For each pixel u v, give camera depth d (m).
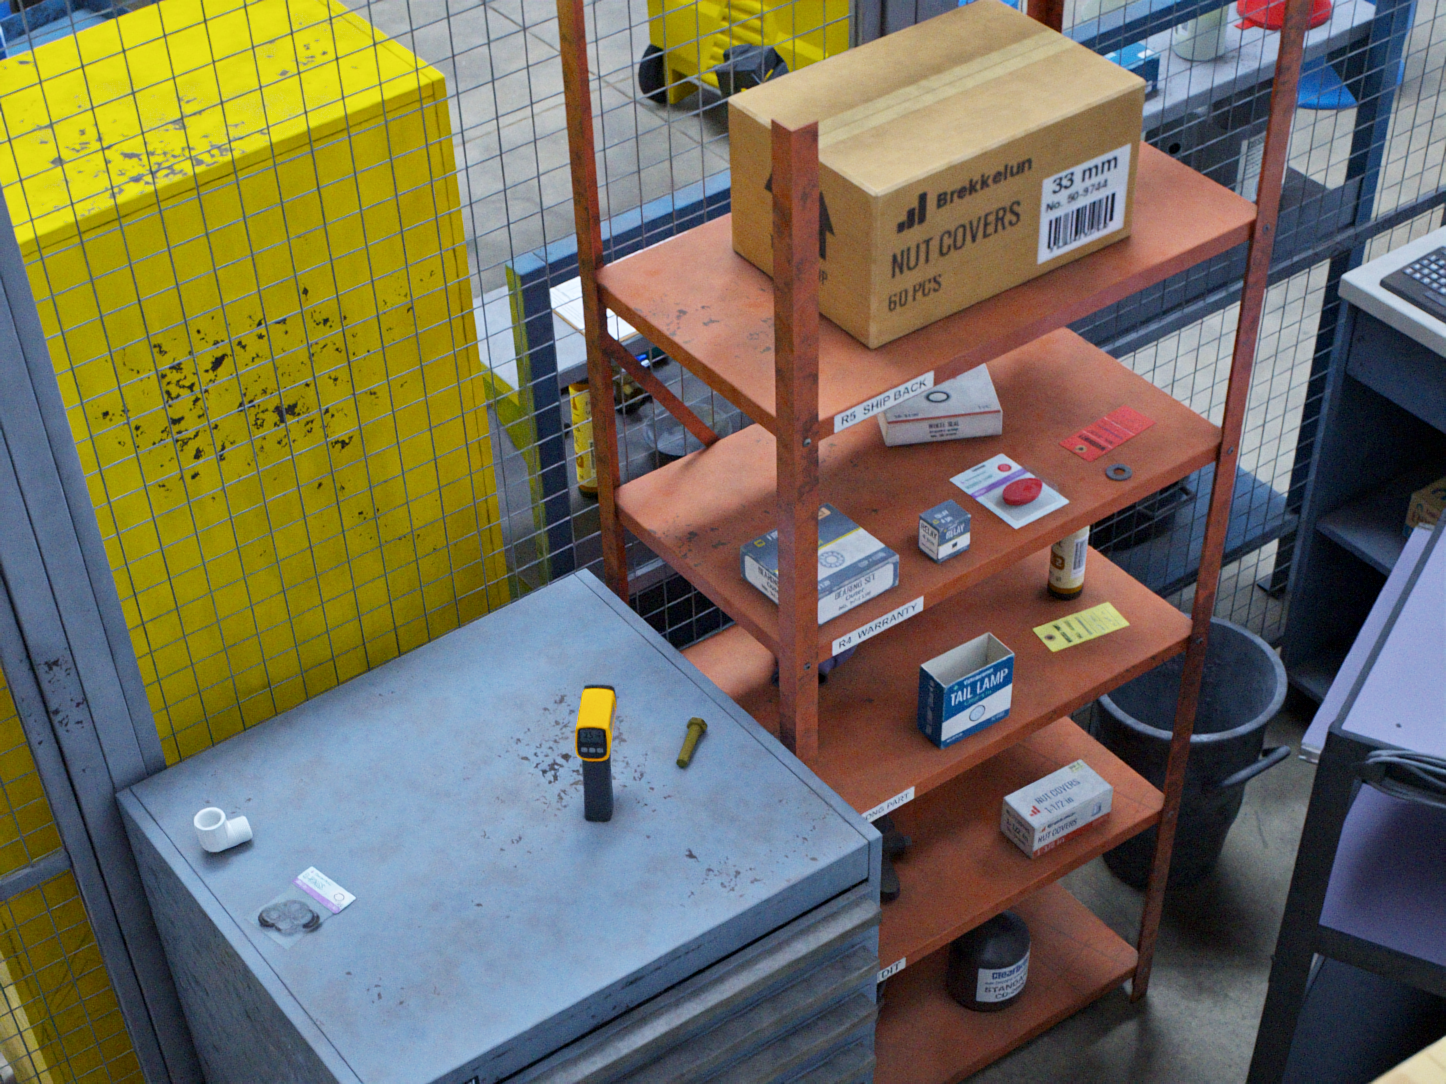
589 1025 2.851
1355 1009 3.855
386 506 3.314
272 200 2.891
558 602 3.300
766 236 2.912
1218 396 5.312
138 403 2.971
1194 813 4.116
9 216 2.524
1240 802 4.193
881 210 2.683
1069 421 3.286
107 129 2.898
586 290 3.001
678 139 6.270
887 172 2.692
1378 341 3.876
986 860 3.738
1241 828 4.411
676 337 2.882
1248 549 4.361
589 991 2.814
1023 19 2.911
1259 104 4.047
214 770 3.130
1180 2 3.559
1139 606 3.548
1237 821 4.424
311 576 3.319
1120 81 2.790
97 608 2.921
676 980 2.895
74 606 2.897
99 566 2.891
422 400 3.228
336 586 3.357
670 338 2.885
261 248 2.927
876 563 3.035
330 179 2.919
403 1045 2.783
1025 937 3.958
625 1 6.829
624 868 2.945
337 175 2.920
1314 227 4.115
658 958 2.843
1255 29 3.912
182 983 3.352
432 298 3.126
